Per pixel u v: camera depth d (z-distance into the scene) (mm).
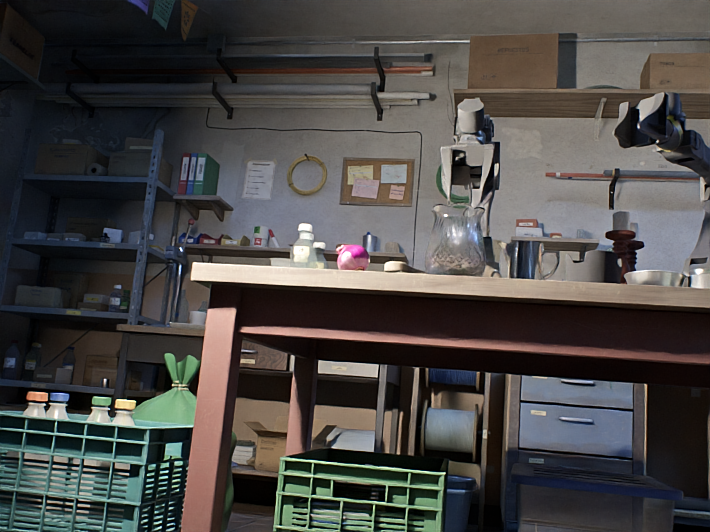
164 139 4271
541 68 3634
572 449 2923
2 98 4197
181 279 4072
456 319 1355
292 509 1442
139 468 1391
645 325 1295
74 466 1416
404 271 1456
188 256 4093
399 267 1449
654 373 1915
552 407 2968
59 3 4113
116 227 4208
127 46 4445
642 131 1497
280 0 3889
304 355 2021
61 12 4212
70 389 3654
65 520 1546
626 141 1565
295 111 4160
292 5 3928
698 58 3529
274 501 3733
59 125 4415
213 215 4117
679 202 3685
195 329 3352
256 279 1389
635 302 1260
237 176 4141
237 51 4305
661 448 3468
